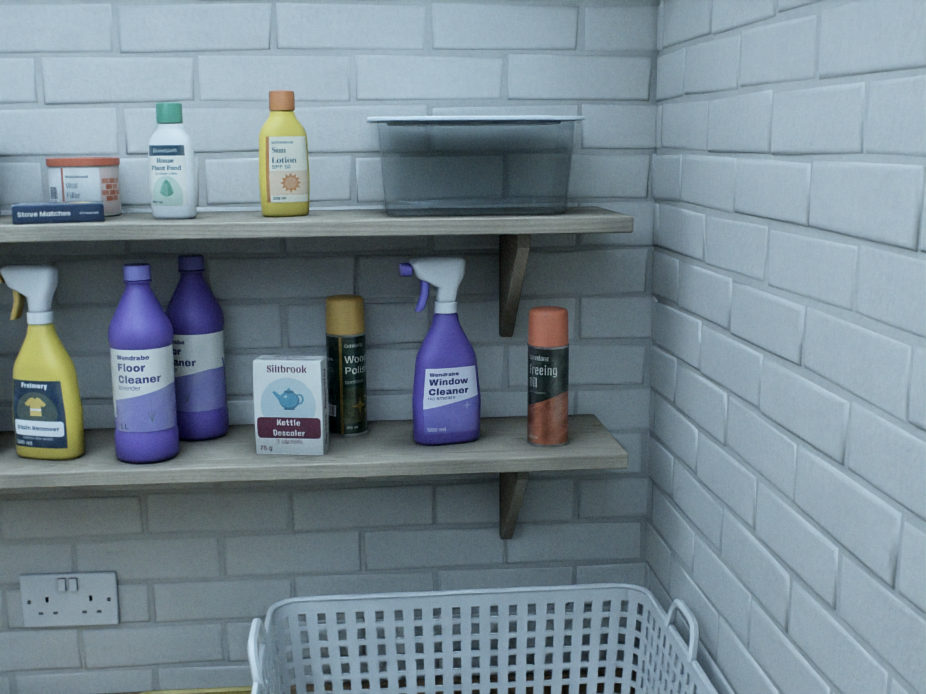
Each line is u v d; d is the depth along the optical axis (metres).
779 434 1.185
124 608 1.703
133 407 1.441
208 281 1.627
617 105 1.635
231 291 1.631
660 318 1.637
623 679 1.668
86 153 1.577
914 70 0.878
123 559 1.691
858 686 1.001
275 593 1.722
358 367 1.579
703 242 1.431
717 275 1.376
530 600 1.650
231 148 1.593
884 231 0.929
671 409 1.596
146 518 1.684
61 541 1.678
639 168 1.654
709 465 1.423
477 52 1.604
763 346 1.220
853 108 0.985
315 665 1.629
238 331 1.642
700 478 1.462
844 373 1.019
